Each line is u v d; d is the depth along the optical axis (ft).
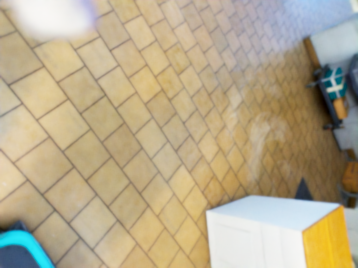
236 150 6.889
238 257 4.969
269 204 5.739
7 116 3.560
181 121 5.712
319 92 11.570
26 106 3.730
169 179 5.273
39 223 3.638
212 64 6.715
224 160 6.504
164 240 4.989
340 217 4.780
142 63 5.221
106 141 4.478
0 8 3.687
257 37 8.497
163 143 5.298
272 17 9.450
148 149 5.034
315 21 12.523
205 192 5.905
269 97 8.470
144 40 5.336
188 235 5.401
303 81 10.535
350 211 9.318
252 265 4.664
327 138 11.447
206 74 6.499
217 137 6.445
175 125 5.580
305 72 10.808
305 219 4.356
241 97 7.388
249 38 8.146
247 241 4.752
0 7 3.689
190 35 6.304
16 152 3.571
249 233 4.726
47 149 3.837
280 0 10.132
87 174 4.181
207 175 6.024
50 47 4.066
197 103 6.133
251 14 8.446
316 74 11.147
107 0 4.877
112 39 4.834
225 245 5.285
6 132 3.527
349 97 11.304
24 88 3.745
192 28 6.389
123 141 4.697
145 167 4.932
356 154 12.758
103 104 4.535
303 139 9.771
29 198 3.599
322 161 10.709
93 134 4.340
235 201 6.510
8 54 3.671
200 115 6.144
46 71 3.977
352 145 12.606
